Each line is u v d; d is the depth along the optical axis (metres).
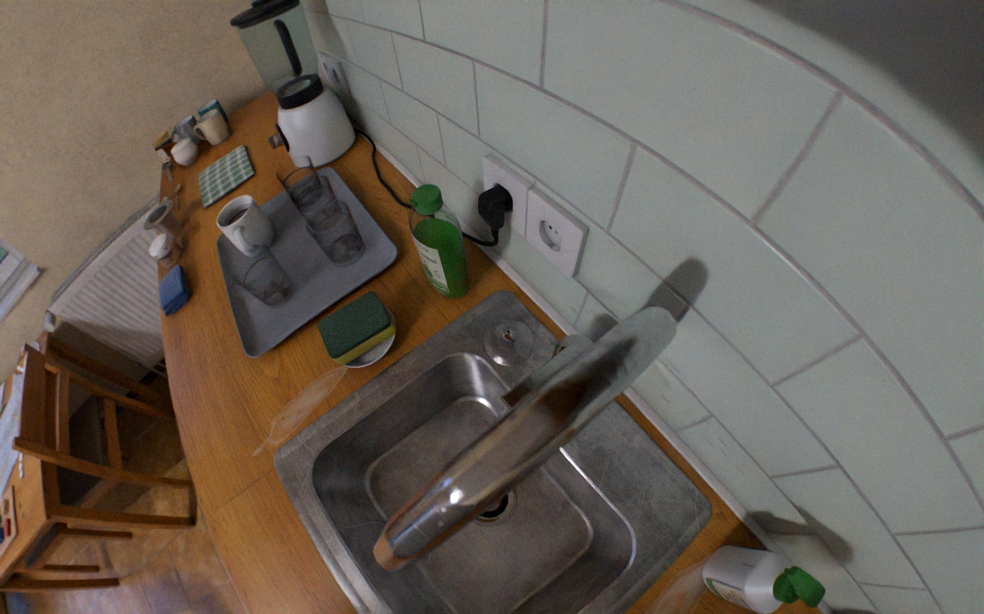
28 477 0.425
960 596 0.095
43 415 0.541
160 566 0.927
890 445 0.150
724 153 0.168
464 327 0.485
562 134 0.270
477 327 0.485
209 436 0.405
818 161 0.124
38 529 0.368
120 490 1.062
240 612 0.899
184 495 1.103
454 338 0.477
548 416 0.101
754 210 0.174
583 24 0.179
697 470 0.387
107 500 1.022
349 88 0.633
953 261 0.082
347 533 0.374
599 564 0.399
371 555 0.381
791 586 0.208
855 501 0.194
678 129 0.183
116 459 0.797
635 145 0.219
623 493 0.379
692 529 0.352
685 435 0.393
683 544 0.344
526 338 0.468
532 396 0.107
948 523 0.110
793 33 0.094
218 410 0.424
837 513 0.218
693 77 0.152
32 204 0.495
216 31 0.678
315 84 0.549
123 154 0.703
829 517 0.229
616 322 0.384
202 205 0.653
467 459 0.101
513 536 0.487
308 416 0.426
